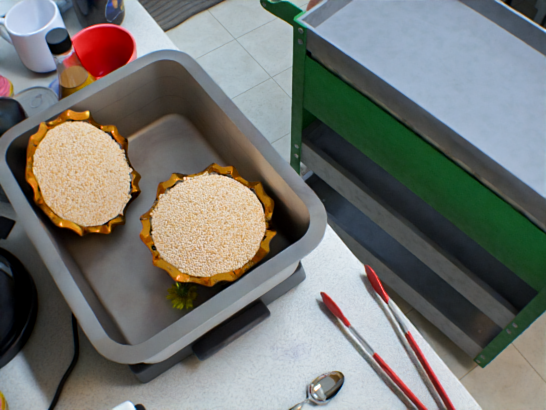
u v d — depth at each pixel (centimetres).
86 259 71.3
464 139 103.6
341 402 70.8
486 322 160.2
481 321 160.3
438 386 69.2
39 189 64.3
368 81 113.5
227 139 72.3
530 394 157.6
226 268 63.9
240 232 64.8
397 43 121.6
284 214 68.9
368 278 77.9
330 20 125.0
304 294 77.4
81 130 69.2
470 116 112.5
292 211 66.6
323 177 153.3
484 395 158.0
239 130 67.8
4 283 70.6
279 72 213.0
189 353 71.6
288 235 71.1
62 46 69.1
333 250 80.3
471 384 159.6
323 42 116.0
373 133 123.6
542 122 111.6
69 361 73.6
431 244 135.6
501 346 139.3
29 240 81.8
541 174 106.1
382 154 126.2
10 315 71.7
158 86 76.3
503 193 105.4
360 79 115.0
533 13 226.8
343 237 167.8
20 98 89.5
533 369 160.9
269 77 212.0
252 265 64.7
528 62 119.0
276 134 200.1
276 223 72.4
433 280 166.4
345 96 122.4
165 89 77.1
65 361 73.6
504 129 110.9
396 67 118.5
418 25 124.1
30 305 74.8
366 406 70.5
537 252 107.7
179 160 77.7
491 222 112.7
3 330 71.0
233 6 229.8
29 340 75.0
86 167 67.3
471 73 117.6
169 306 68.3
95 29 88.0
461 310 162.0
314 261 79.6
